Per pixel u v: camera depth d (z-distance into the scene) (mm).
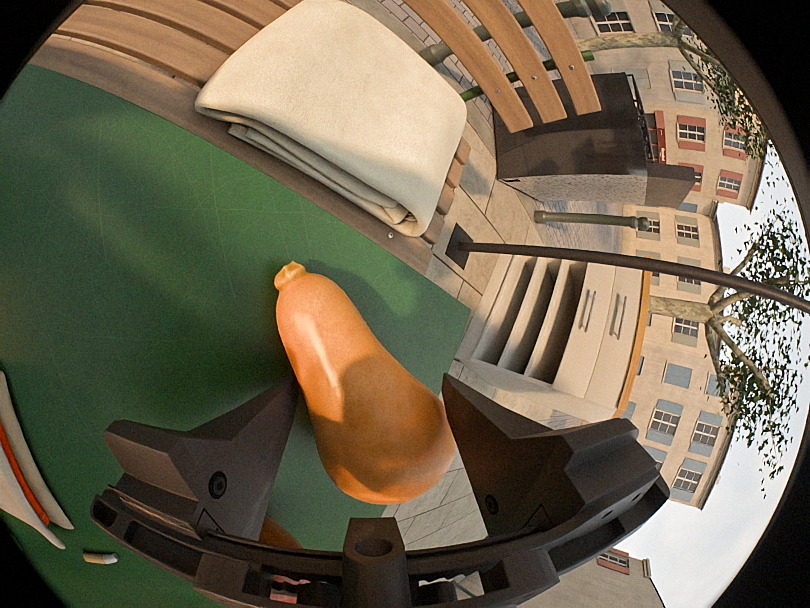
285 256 114
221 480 54
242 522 59
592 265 1120
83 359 59
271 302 113
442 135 370
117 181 60
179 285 86
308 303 96
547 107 402
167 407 87
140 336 77
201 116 237
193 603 79
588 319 990
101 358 65
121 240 67
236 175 92
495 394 1965
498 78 381
